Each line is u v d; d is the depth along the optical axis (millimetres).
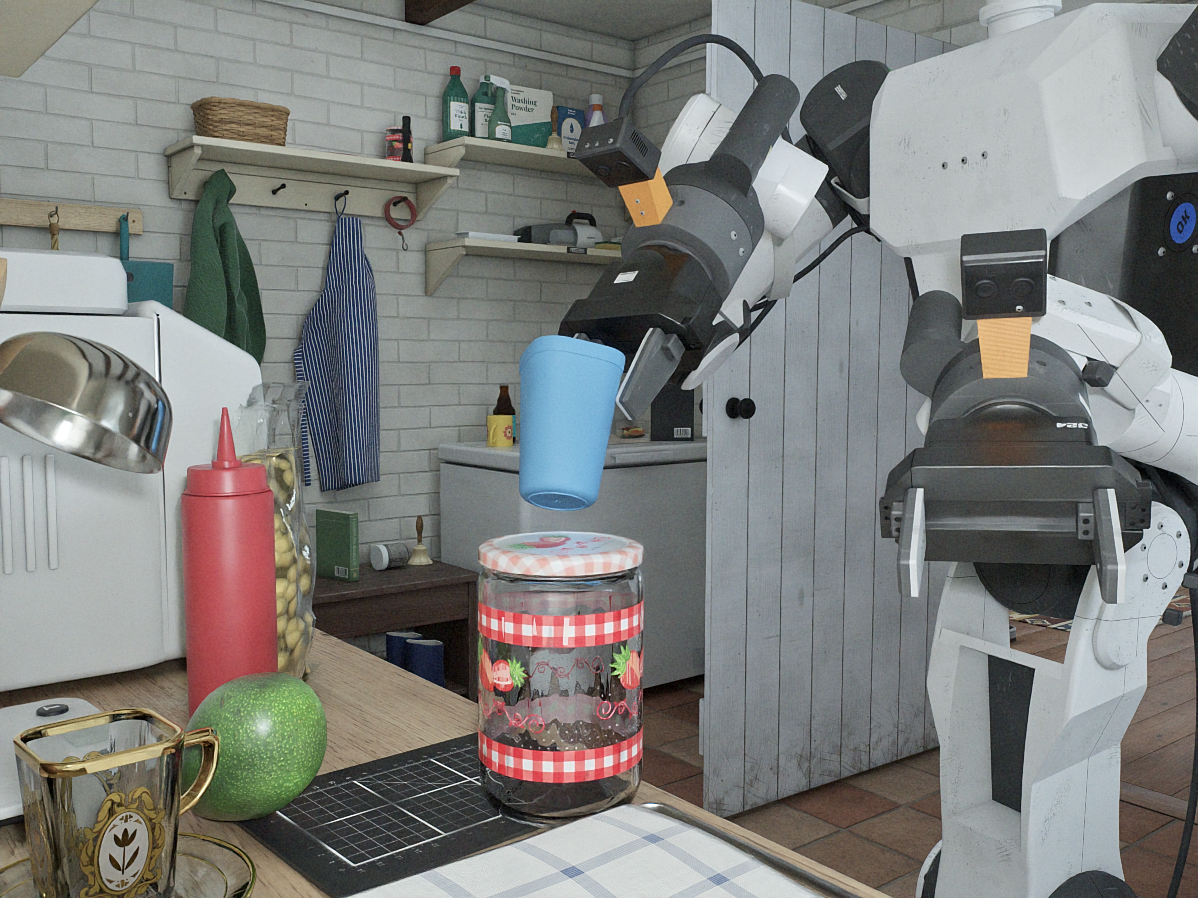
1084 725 890
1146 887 2366
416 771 618
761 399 2664
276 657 666
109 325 768
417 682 798
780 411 2706
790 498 2747
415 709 737
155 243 3157
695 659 3772
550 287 4032
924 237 916
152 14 3112
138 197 3120
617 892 427
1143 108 776
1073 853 926
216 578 634
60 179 2992
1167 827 2676
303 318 3449
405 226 3563
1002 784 996
